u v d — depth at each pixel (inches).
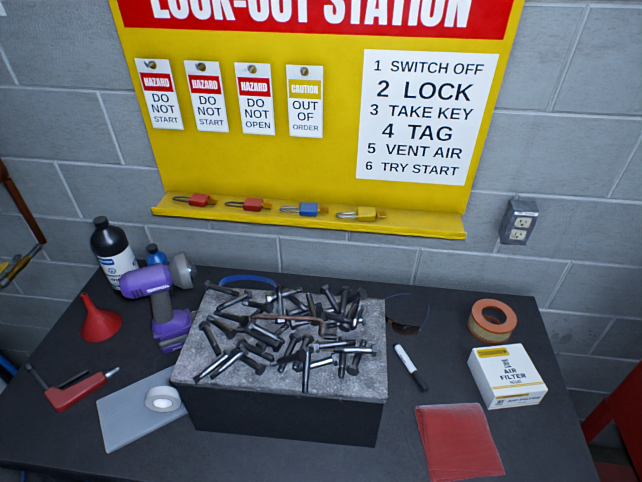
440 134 35.58
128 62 35.10
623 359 52.63
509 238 40.10
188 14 31.94
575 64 31.11
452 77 32.40
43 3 33.35
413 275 47.95
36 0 33.27
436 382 37.62
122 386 37.36
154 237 49.29
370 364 29.51
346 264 47.97
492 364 36.36
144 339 41.28
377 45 31.62
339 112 35.52
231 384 28.40
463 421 33.74
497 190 39.14
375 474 31.68
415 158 37.38
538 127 34.60
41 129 41.34
